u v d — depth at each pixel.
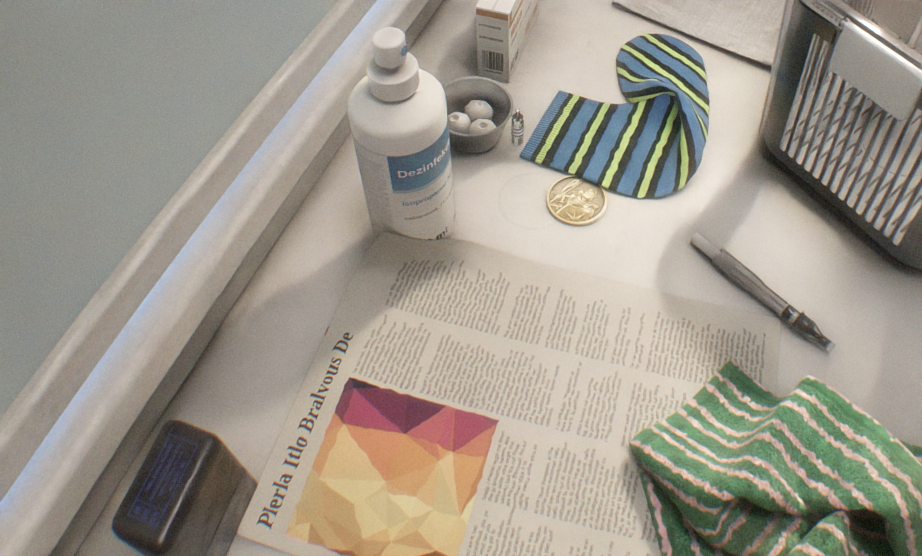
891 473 0.337
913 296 0.484
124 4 0.297
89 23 0.278
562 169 0.551
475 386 0.413
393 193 0.416
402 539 0.338
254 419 0.380
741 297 0.478
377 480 0.362
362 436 0.381
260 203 0.402
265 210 0.409
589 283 0.478
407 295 0.457
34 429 0.258
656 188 0.544
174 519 0.272
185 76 0.348
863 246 0.517
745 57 0.675
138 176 0.324
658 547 0.347
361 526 0.341
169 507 0.275
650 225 0.520
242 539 0.326
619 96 0.622
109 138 0.301
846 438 0.368
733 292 0.481
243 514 0.333
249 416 0.381
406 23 0.562
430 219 0.441
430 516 0.350
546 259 0.491
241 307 0.435
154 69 0.324
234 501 0.323
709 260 0.500
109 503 0.326
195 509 0.284
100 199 0.300
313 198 0.510
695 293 0.478
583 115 0.597
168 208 0.347
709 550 0.344
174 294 0.344
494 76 0.621
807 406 0.379
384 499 0.354
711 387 0.422
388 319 0.442
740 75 0.655
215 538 0.305
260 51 0.412
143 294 0.327
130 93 0.310
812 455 0.366
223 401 0.385
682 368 0.434
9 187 0.247
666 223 0.523
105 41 0.289
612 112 0.600
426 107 0.400
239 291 0.438
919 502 0.321
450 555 0.335
